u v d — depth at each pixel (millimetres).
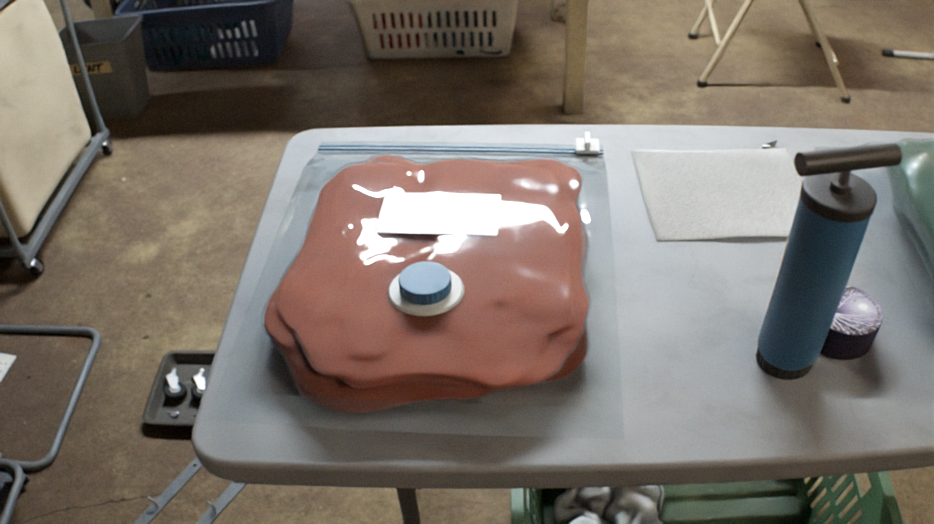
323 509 1552
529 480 782
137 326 1928
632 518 1474
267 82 2809
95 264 2103
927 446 767
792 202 1063
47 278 2063
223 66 2908
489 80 2775
